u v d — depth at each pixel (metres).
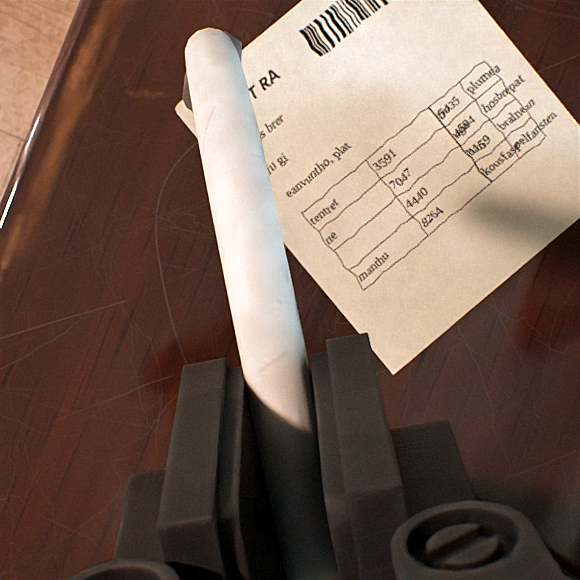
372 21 0.337
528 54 0.339
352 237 0.337
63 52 0.335
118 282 0.335
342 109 0.337
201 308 0.336
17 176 0.334
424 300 0.338
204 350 0.336
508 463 0.340
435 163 0.338
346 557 0.109
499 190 0.338
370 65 0.337
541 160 0.339
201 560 0.107
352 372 0.130
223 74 0.153
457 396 0.339
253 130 0.146
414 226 0.338
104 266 0.335
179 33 0.335
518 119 0.338
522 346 0.340
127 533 0.122
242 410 0.129
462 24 0.338
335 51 0.336
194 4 0.335
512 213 0.339
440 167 0.338
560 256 0.340
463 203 0.338
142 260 0.336
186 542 0.107
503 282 0.339
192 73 0.158
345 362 0.133
